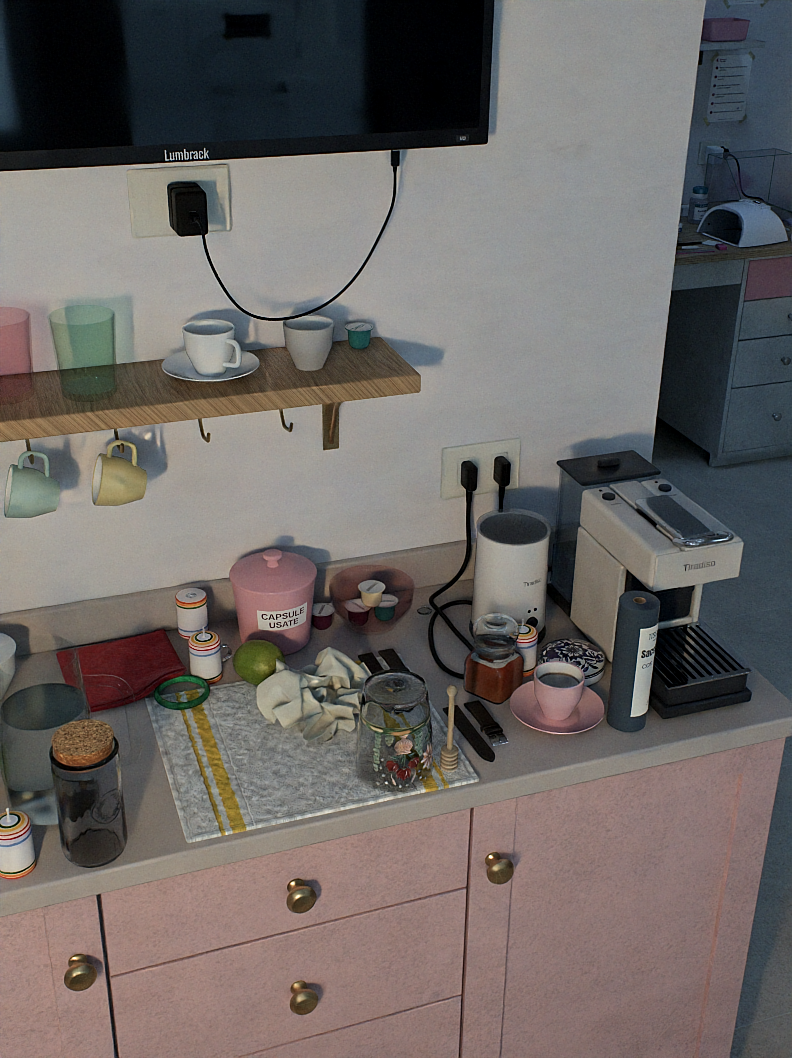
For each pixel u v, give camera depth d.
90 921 1.377
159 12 1.363
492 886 1.563
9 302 1.499
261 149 1.461
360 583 1.748
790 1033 2.260
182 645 1.712
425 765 1.443
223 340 1.497
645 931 1.709
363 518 1.790
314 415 1.695
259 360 1.588
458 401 1.760
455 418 1.770
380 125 1.495
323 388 1.515
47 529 1.638
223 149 1.446
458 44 1.485
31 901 1.314
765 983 2.359
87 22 1.344
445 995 1.619
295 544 1.771
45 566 1.659
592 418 1.848
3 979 1.381
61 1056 1.456
